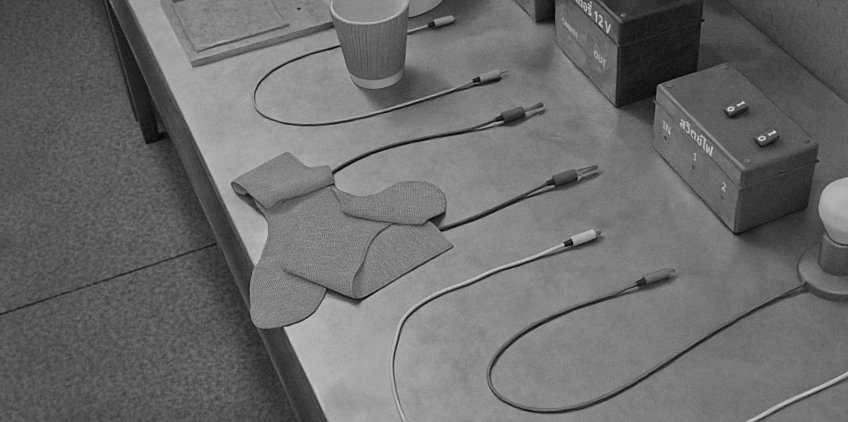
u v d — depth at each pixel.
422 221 1.401
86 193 2.756
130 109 2.983
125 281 2.537
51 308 2.491
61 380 2.345
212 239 2.617
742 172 1.317
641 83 1.550
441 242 1.391
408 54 1.678
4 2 3.390
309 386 1.259
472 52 1.673
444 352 1.272
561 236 1.391
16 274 2.572
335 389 1.243
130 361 2.371
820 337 1.257
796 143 1.340
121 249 2.610
